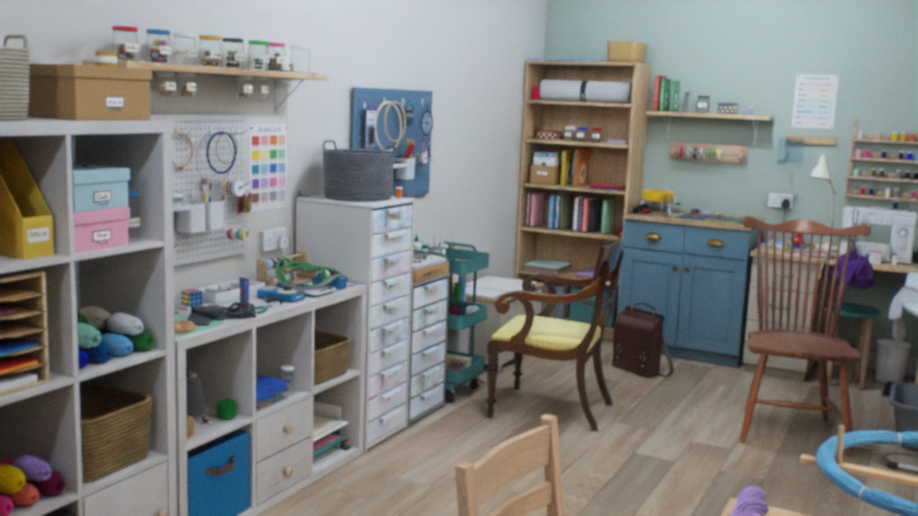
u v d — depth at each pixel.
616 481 3.856
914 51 5.340
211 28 3.501
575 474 3.912
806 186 5.711
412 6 4.773
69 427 2.646
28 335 2.558
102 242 2.676
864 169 5.546
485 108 5.666
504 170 6.019
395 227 4.069
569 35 6.290
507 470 1.958
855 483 1.640
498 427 4.434
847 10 5.474
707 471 4.000
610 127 6.203
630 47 5.791
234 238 3.616
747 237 5.435
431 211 5.203
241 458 3.318
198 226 3.408
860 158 5.491
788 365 5.371
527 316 4.418
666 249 5.670
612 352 5.843
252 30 3.706
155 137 2.815
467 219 5.619
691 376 5.392
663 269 5.704
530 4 6.088
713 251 5.538
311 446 3.694
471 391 4.959
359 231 3.919
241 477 3.330
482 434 4.333
